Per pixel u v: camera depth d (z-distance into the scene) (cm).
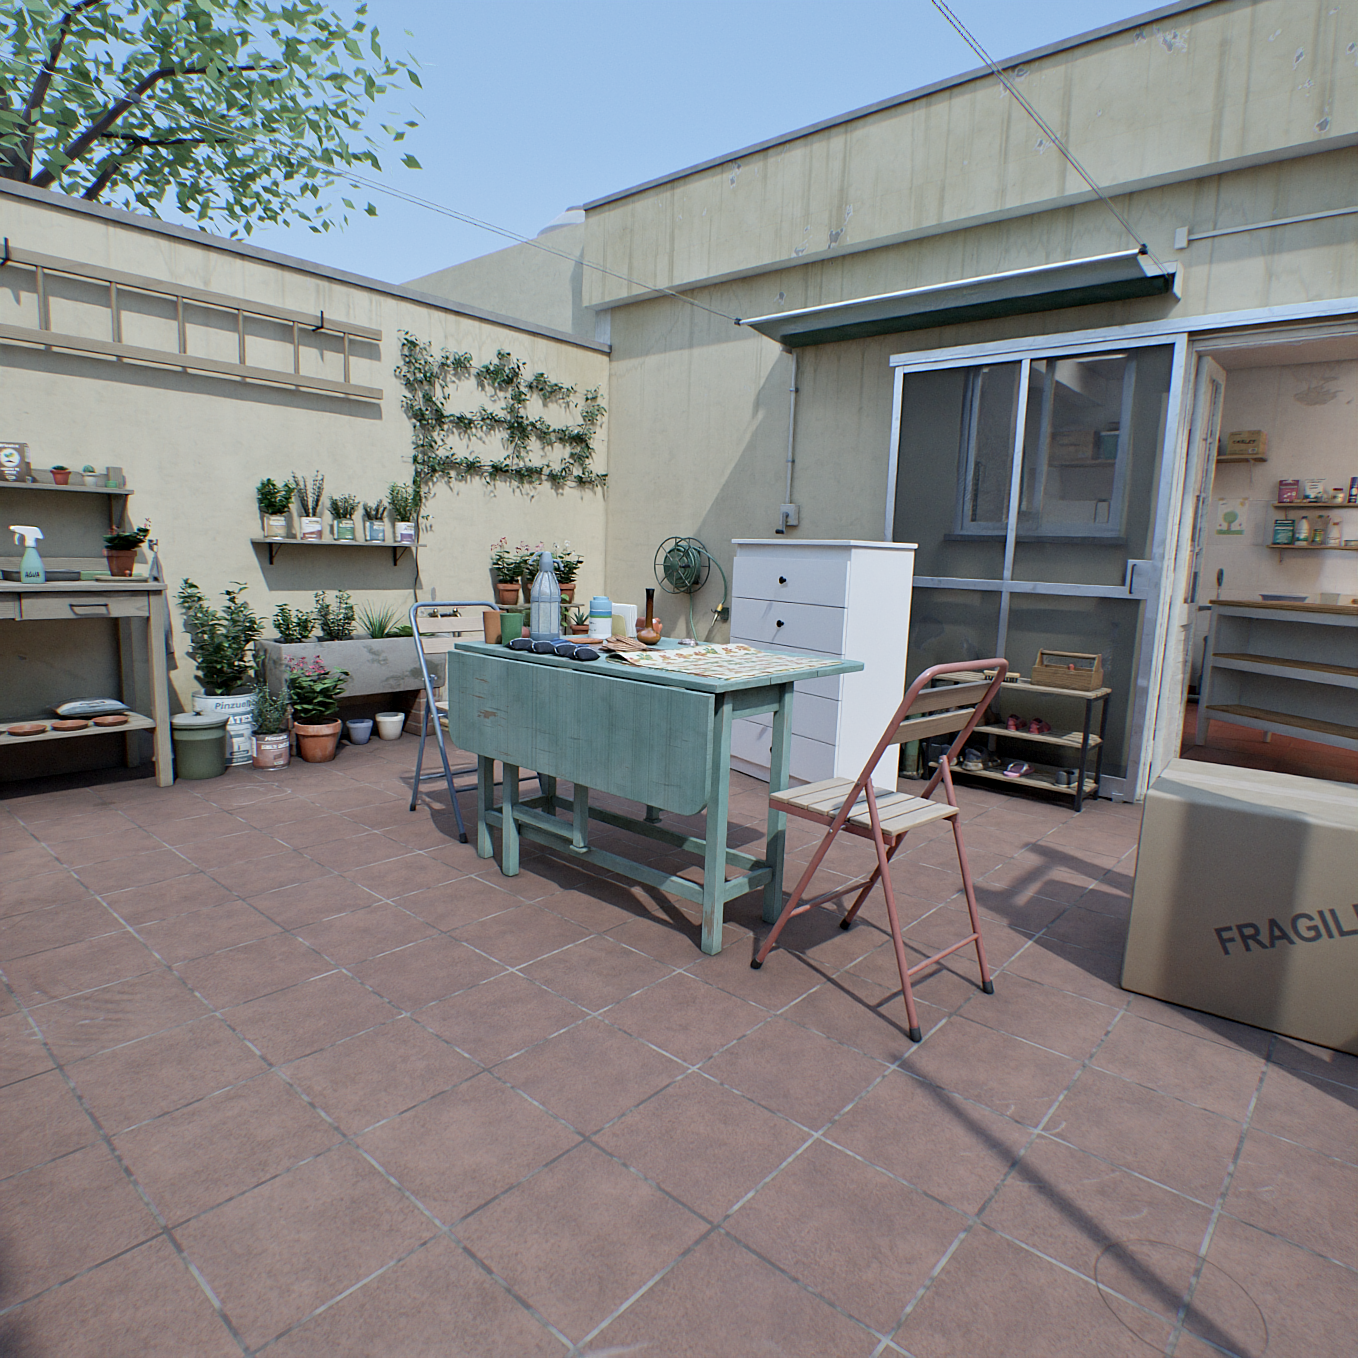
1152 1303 121.7
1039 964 227.6
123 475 377.2
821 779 370.0
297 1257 125.0
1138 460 377.2
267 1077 167.6
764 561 393.7
